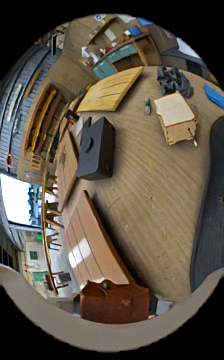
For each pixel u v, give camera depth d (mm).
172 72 87
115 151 226
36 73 905
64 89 2178
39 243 5199
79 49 862
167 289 70
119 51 542
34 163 3006
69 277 1587
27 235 4490
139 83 204
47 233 4379
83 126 400
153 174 148
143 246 134
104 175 195
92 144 202
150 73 172
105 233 166
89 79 2426
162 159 139
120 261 129
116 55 650
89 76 2328
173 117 89
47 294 3454
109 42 577
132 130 198
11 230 3156
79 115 577
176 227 102
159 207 131
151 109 166
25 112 1671
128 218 169
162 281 85
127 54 550
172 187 120
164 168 135
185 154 107
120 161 209
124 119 224
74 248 226
